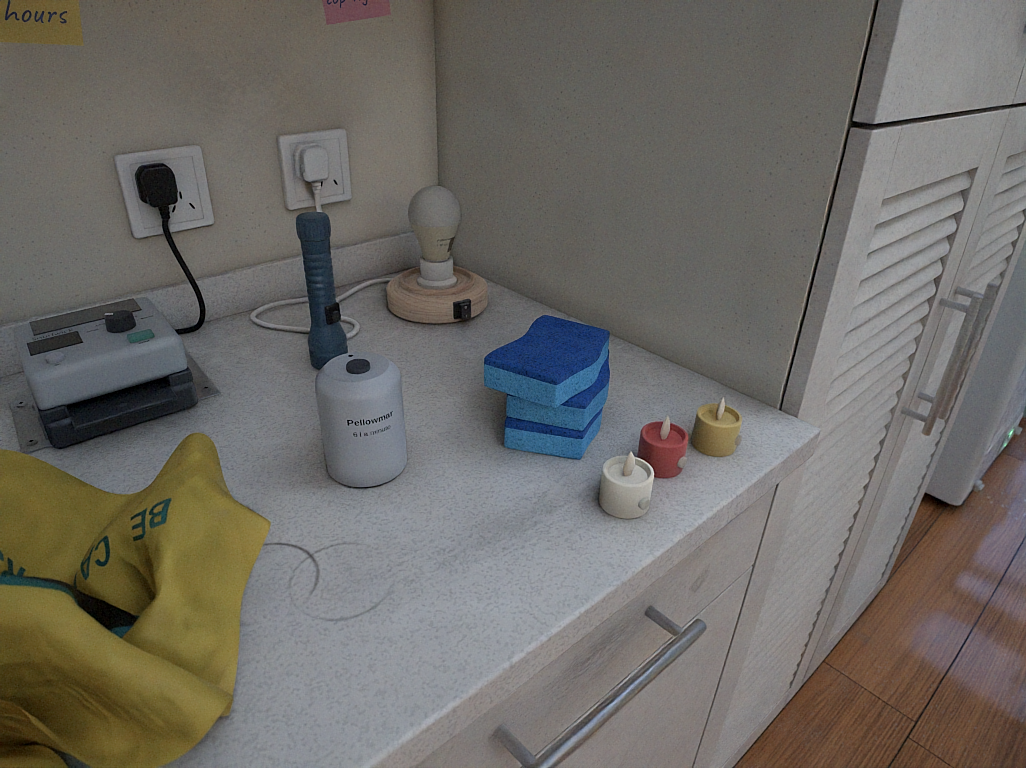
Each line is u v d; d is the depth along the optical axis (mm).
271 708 332
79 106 588
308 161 725
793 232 542
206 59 644
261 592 400
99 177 622
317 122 748
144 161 636
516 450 538
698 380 648
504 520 464
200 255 718
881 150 496
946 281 782
